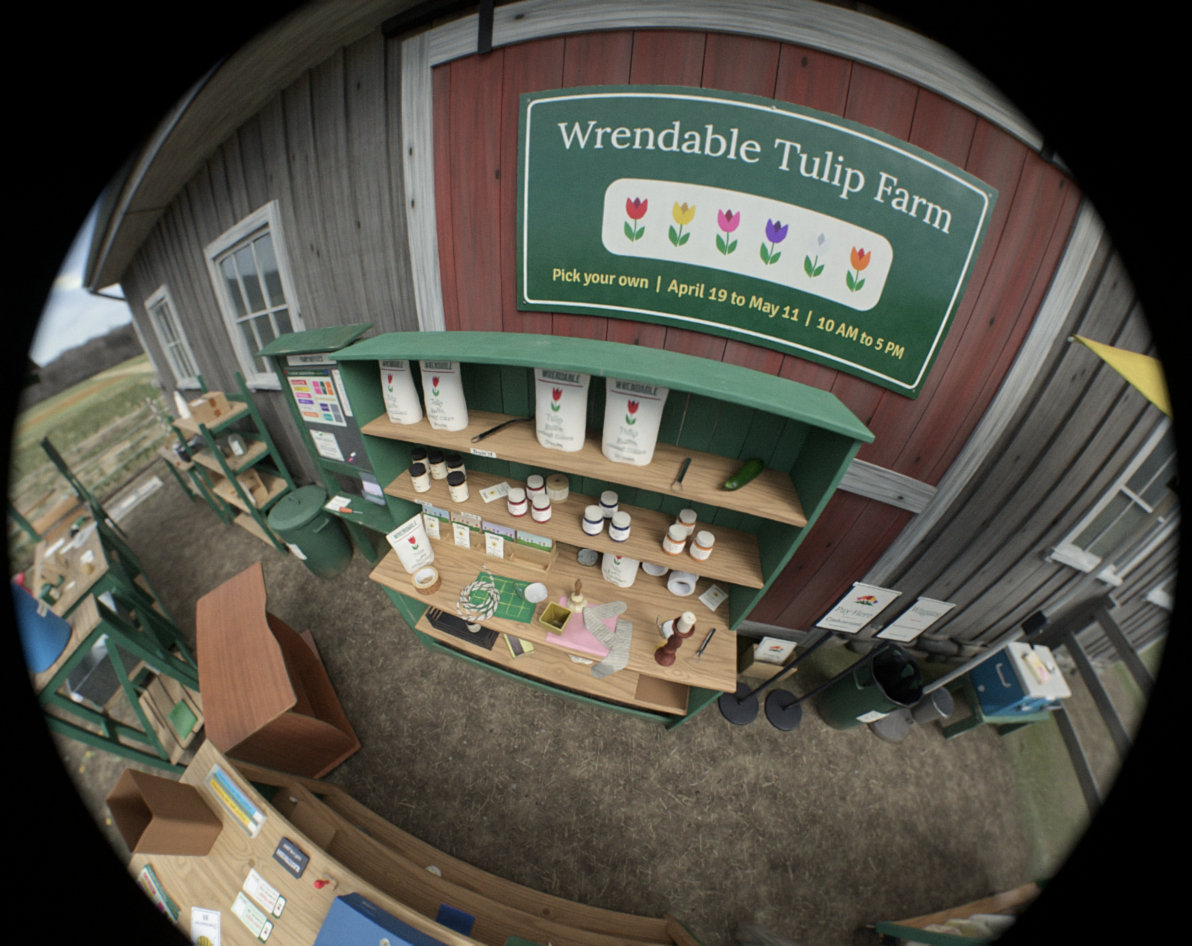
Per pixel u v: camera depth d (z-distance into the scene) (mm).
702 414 881
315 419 1337
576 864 996
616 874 967
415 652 1726
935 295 575
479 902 616
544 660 1467
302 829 626
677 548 969
